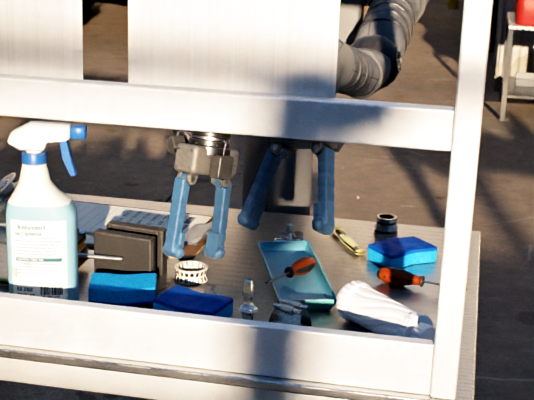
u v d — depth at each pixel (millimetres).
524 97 6444
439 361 1380
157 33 1357
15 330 1495
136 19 1357
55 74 1399
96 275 1688
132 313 1452
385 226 1988
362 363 1408
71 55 1388
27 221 1556
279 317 1576
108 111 1374
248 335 1428
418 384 1401
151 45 1363
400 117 1303
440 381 1387
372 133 1315
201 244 1909
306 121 1327
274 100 1327
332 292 1675
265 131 1341
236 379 1437
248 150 2353
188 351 1452
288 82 1343
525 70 7317
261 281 1761
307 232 1997
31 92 1387
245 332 1428
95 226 1976
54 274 1582
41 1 1375
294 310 1561
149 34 1360
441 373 1384
